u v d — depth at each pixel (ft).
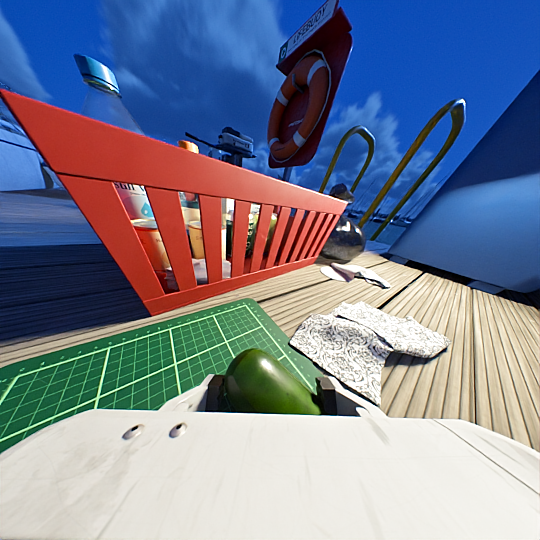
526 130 1.062
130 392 0.359
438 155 2.593
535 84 1.009
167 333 0.517
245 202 0.508
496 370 0.597
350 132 2.650
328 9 2.551
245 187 0.469
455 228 1.455
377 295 1.034
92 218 0.306
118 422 0.200
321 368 0.494
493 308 1.126
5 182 4.774
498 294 1.433
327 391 0.307
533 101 1.019
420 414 0.416
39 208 1.771
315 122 3.411
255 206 1.347
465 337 0.757
